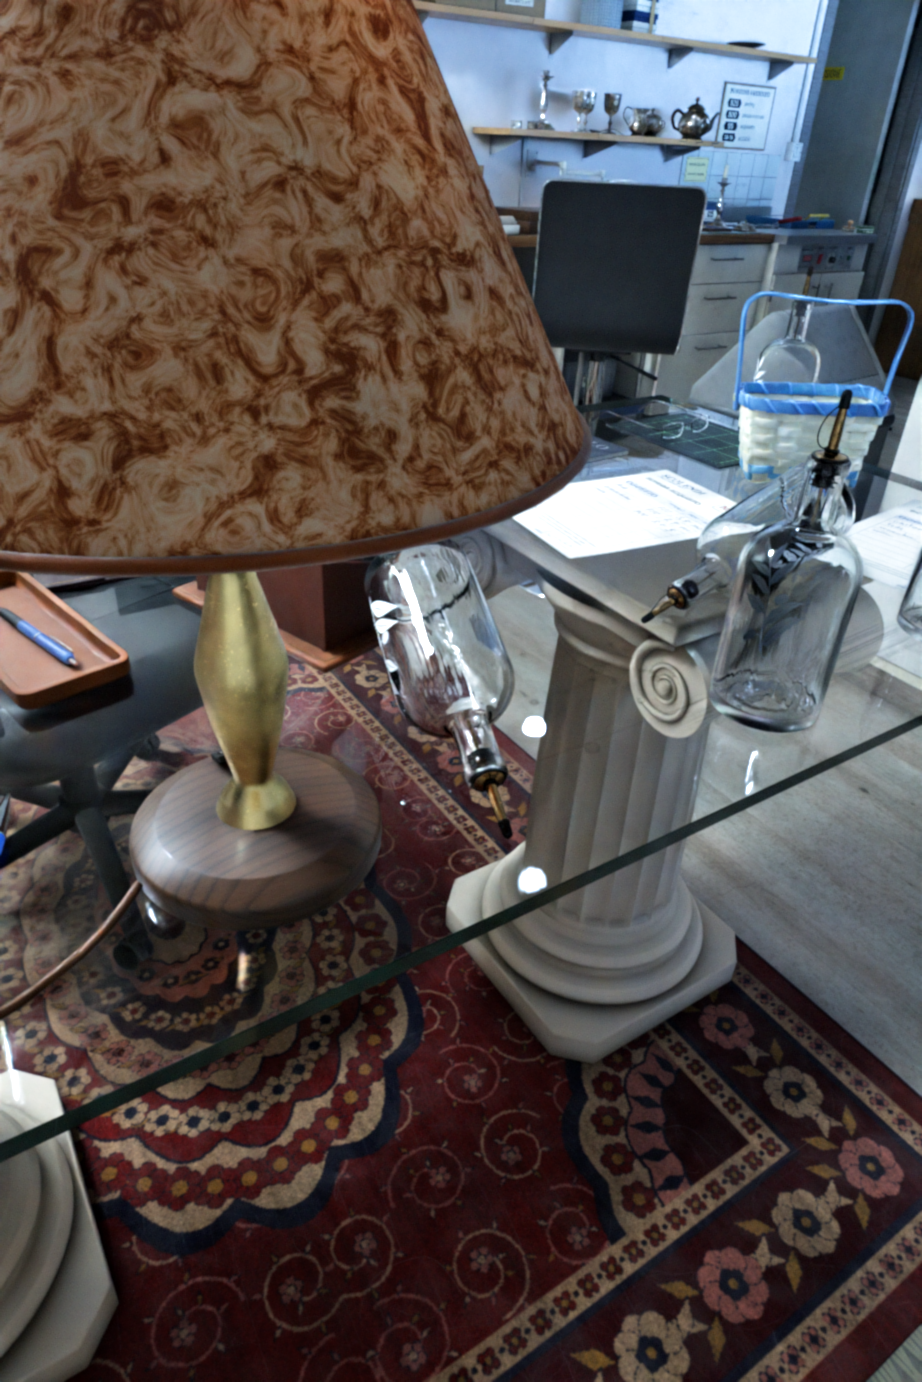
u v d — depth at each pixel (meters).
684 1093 1.234
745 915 1.537
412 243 0.288
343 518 0.275
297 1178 1.110
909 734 2.046
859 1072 1.274
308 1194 1.094
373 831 0.528
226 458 0.261
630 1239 1.065
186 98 0.251
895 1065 1.293
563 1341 0.970
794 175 4.554
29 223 0.251
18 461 0.256
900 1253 1.063
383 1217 1.074
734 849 1.681
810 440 1.109
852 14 4.944
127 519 0.258
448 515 0.294
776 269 3.929
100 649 0.720
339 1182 1.108
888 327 5.463
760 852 1.677
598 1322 0.987
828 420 1.090
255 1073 1.231
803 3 4.090
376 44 0.282
